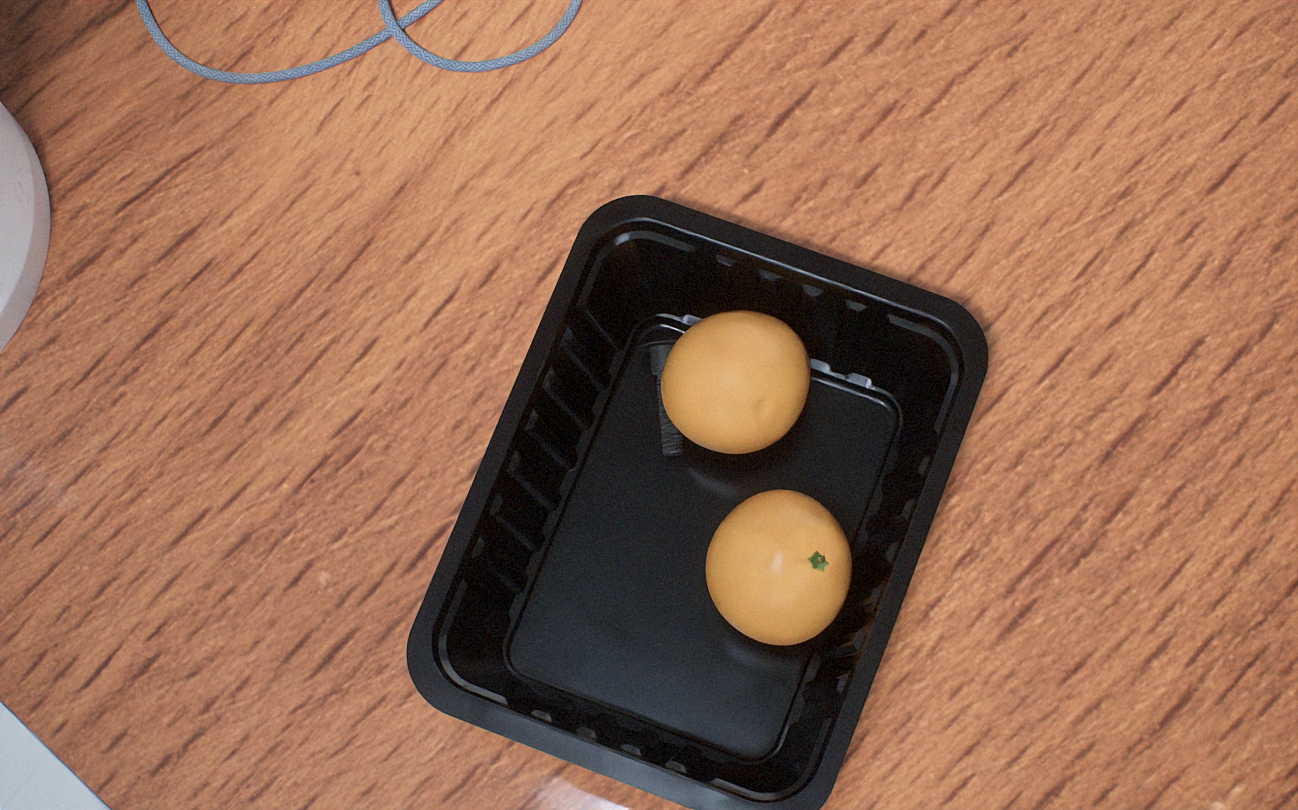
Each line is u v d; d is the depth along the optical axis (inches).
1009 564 30.11
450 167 32.23
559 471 30.50
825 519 28.69
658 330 30.70
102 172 32.58
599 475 30.80
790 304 30.05
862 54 32.31
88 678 30.49
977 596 30.01
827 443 30.72
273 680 30.32
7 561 31.03
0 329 31.51
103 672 30.50
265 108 32.68
